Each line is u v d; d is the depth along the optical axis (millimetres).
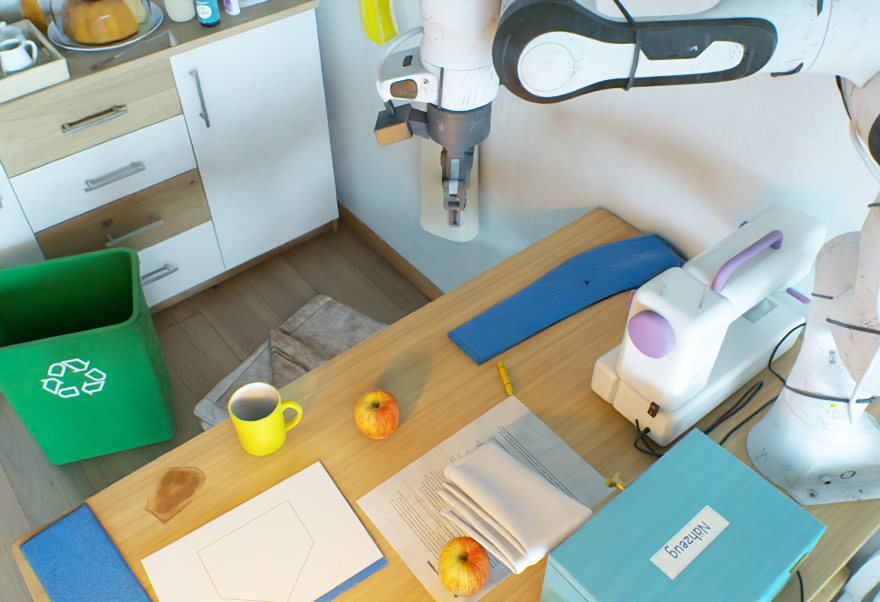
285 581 1144
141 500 1246
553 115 1750
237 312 2580
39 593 1140
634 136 1587
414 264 2630
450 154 907
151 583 1145
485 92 852
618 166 1660
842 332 1014
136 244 2338
